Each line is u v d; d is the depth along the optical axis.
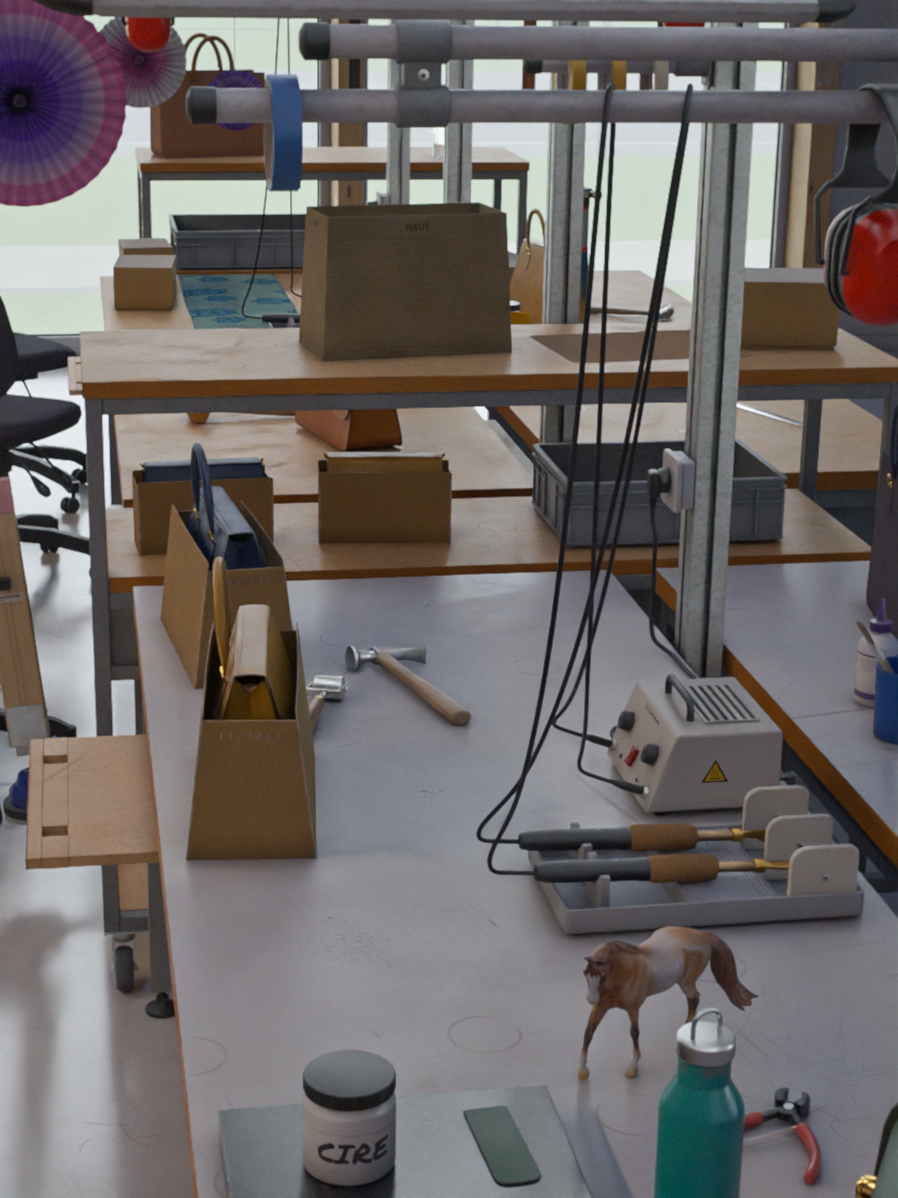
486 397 3.540
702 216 3.049
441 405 3.531
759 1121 1.943
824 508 4.339
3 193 3.834
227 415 4.675
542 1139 1.868
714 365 3.082
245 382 3.460
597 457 2.089
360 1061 1.822
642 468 4.002
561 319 4.073
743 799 2.625
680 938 2.032
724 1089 1.662
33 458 6.767
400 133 6.000
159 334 3.811
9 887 4.139
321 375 3.495
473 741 2.849
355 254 3.577
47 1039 3.584
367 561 3.636
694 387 3.109
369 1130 1.781
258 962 2.239
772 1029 2.121
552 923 2.337
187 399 3.456
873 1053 2.080
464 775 2.736
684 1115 1.657
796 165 9.240
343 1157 1.783
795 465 4.329
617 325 3.970
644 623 3.340
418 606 3.403
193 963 2.234
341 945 2.279
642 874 2.344
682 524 3.198
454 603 3.421
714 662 3.224
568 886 2.409
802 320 3.752
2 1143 3.280
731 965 2.087
